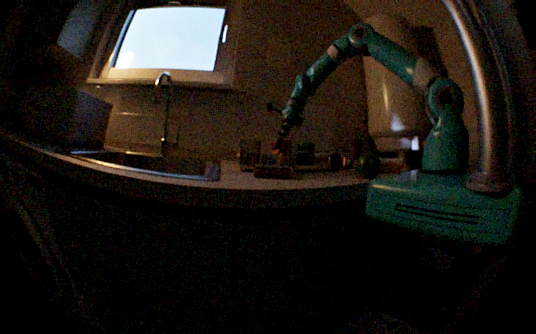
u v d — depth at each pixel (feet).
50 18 1.218
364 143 3.713
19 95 1.389
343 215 1.327
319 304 1.186
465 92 1.993
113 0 2.640
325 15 3.885
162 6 3.130
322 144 3.419
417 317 0.850
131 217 0.950
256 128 3.157
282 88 3.373
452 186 0.449
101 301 0.609
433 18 2.392
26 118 0.875
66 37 1.591
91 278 0.667
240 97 3.148
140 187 0.894
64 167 0.720
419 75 0.949
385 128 2.735
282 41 3.482
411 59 1.011
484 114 0.315
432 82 0.878
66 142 1.238
